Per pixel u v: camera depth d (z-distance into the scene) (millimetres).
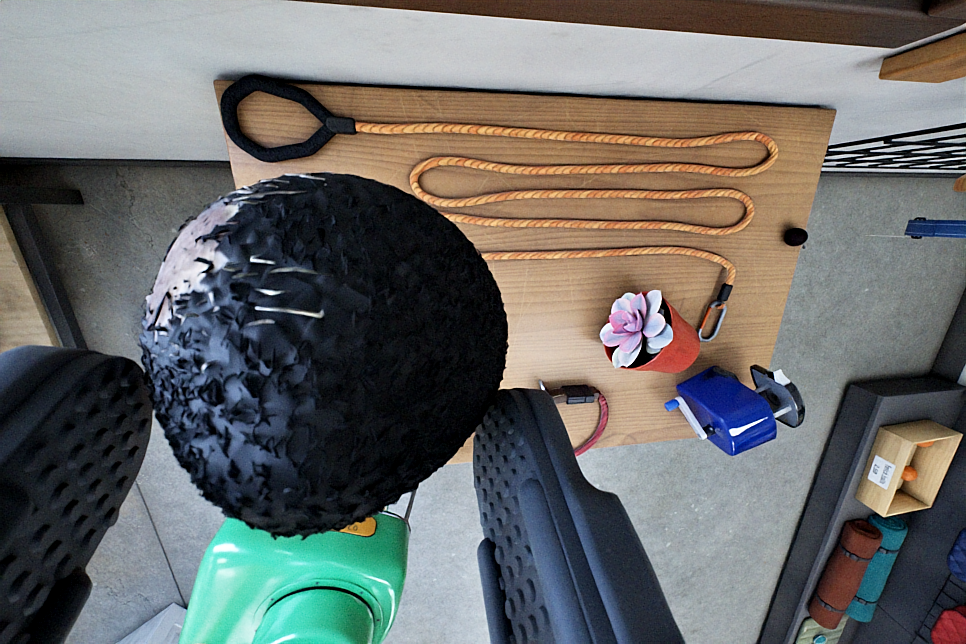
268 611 527
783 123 459
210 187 1055
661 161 450
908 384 1673
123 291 1104
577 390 517
